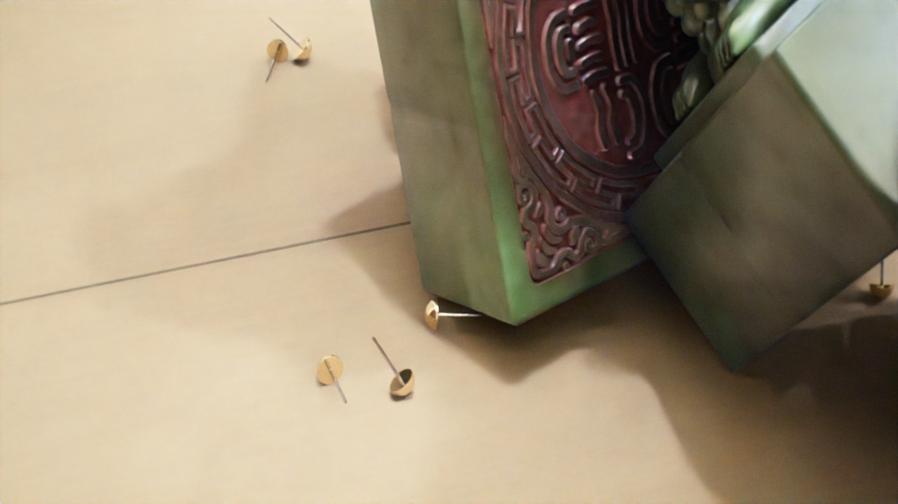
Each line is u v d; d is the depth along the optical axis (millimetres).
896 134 421
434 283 524
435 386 505
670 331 519
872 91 422
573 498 475
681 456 485
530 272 498
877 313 522
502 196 490
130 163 578
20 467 487
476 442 490
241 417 499
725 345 500
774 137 434
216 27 631
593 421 495
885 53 425
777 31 439
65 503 478
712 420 494
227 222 557
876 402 497
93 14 638
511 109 488
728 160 454
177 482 482
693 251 488
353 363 512
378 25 511
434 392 504
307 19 633
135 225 557
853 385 502
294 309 529
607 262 509
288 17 634
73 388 508
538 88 492
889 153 419
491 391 503
